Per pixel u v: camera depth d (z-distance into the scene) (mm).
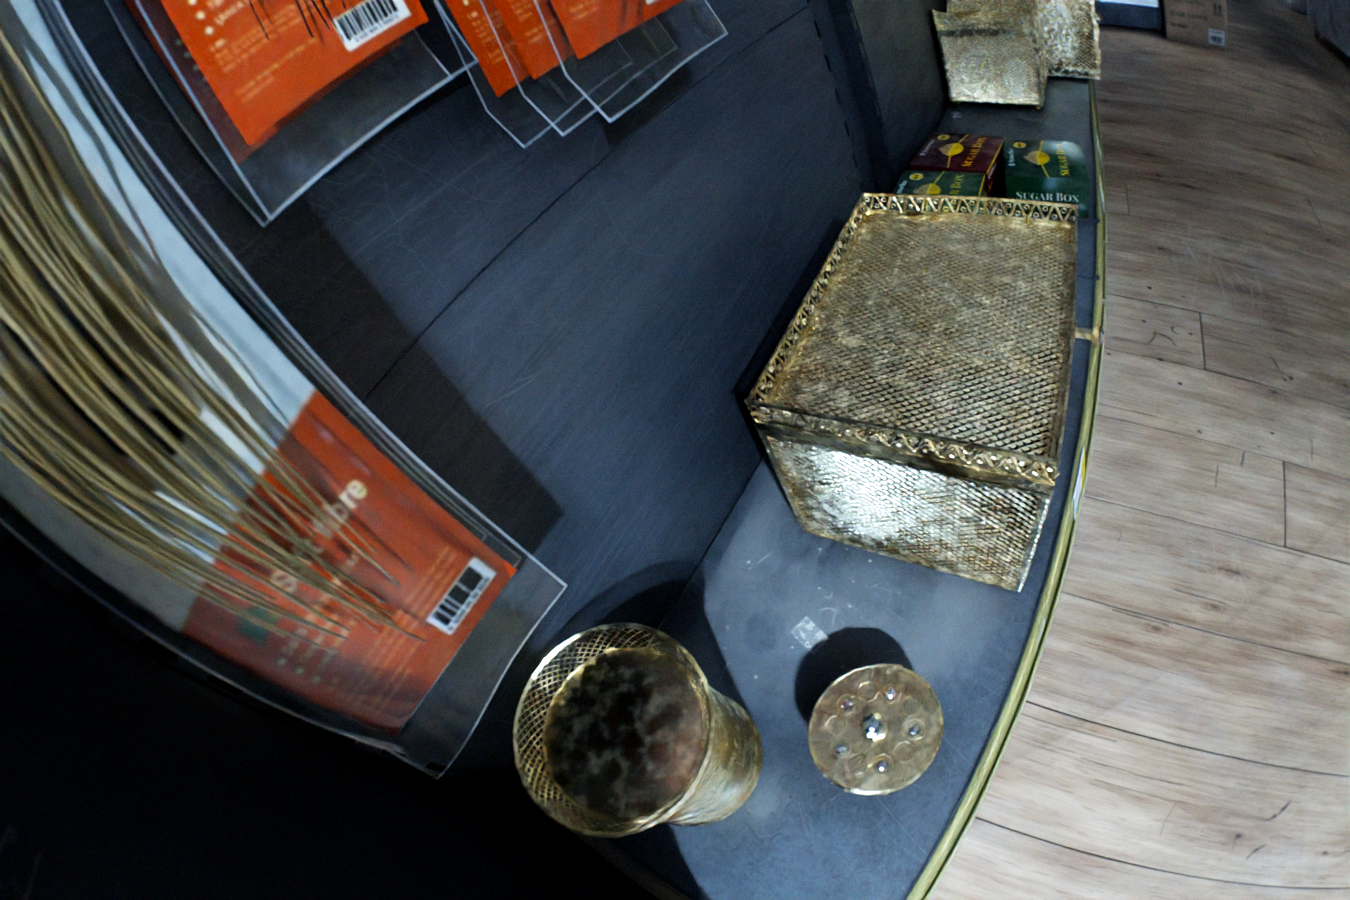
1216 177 781
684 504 554
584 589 464
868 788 338
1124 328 697
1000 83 947
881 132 783
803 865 355
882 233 531
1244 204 704
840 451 404
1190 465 525
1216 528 461
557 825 551
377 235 273
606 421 447
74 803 86
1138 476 558
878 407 399
